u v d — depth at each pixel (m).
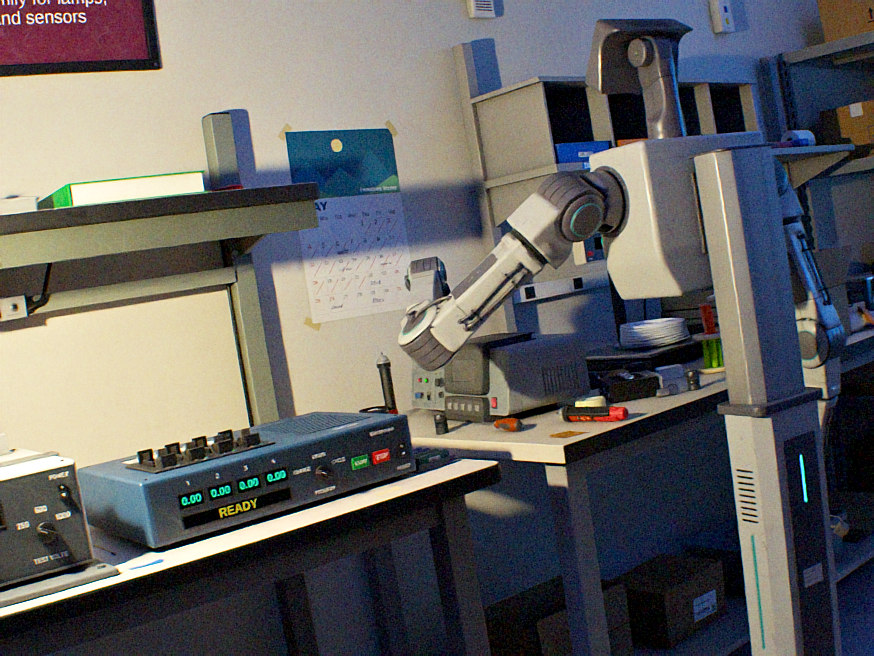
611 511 2.876
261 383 2.147
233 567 1.328
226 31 2.209
